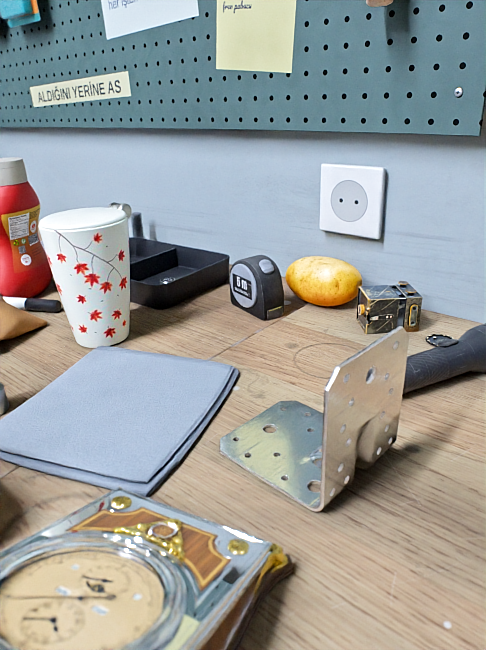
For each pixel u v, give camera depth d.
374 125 0.548
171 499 0.337
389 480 0.345
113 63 0.778
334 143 0.612
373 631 0.248
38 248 0.683
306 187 0.659
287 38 0.577
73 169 0.988
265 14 0.584
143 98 0.762
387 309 0.539
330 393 0.279
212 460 0.371
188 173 0.789
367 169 0.583
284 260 0.725
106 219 0.490
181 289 0.643
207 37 0.649
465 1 0.452
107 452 0.365
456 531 0.303
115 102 0.806
